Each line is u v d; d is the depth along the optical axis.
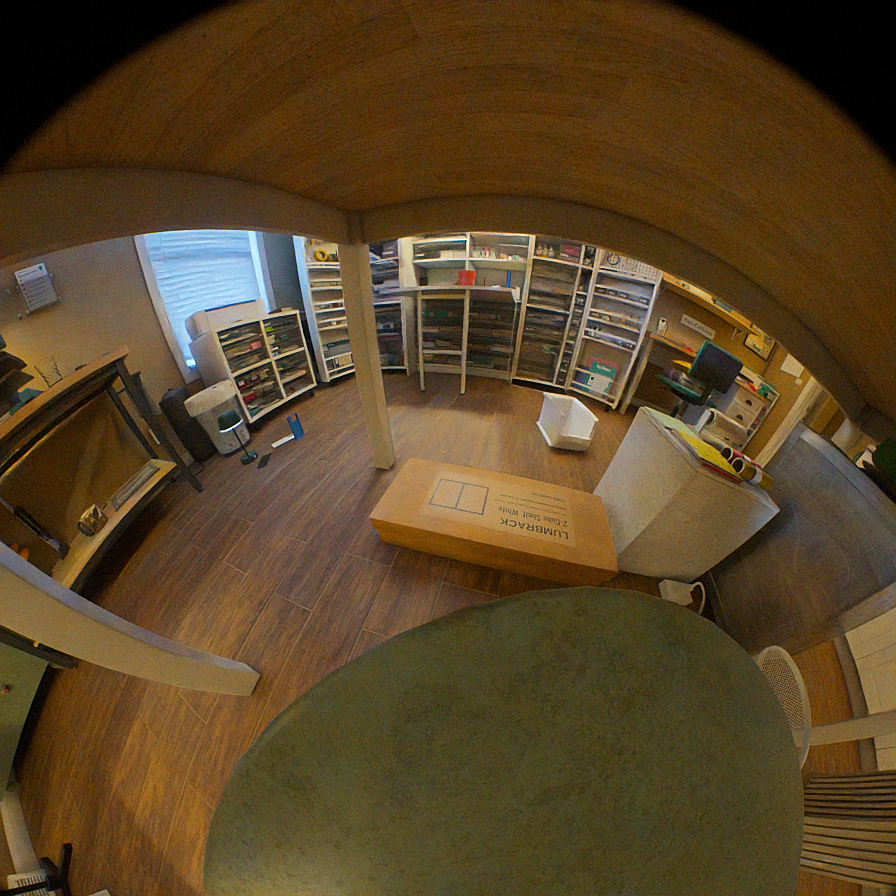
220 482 0.869
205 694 0.323
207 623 0.444
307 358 1.381
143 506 0.742
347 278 0.368
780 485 0.267
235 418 0.788
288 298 1.202
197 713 0.286
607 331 1.191
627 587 0.569
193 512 0.730
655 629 0.076
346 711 0.059
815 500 0.162
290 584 0.555
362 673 0.067
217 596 0.502
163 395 0.652
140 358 0.453
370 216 0.246
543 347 1.561
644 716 0.055
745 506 0.300
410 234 0.286
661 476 0.418
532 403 1.497
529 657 0.073
